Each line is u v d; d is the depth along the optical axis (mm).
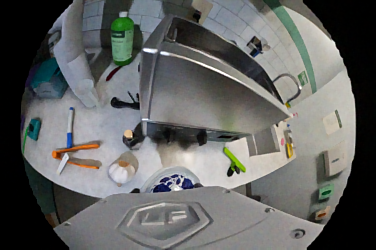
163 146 288
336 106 292
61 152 140
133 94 308
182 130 225
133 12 227
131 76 330
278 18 191
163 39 83
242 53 208
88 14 130
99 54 302
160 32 81
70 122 177
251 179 372
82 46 126
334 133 332
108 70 298
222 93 116
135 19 260
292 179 767
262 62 467
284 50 343
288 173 843
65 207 369
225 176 329
